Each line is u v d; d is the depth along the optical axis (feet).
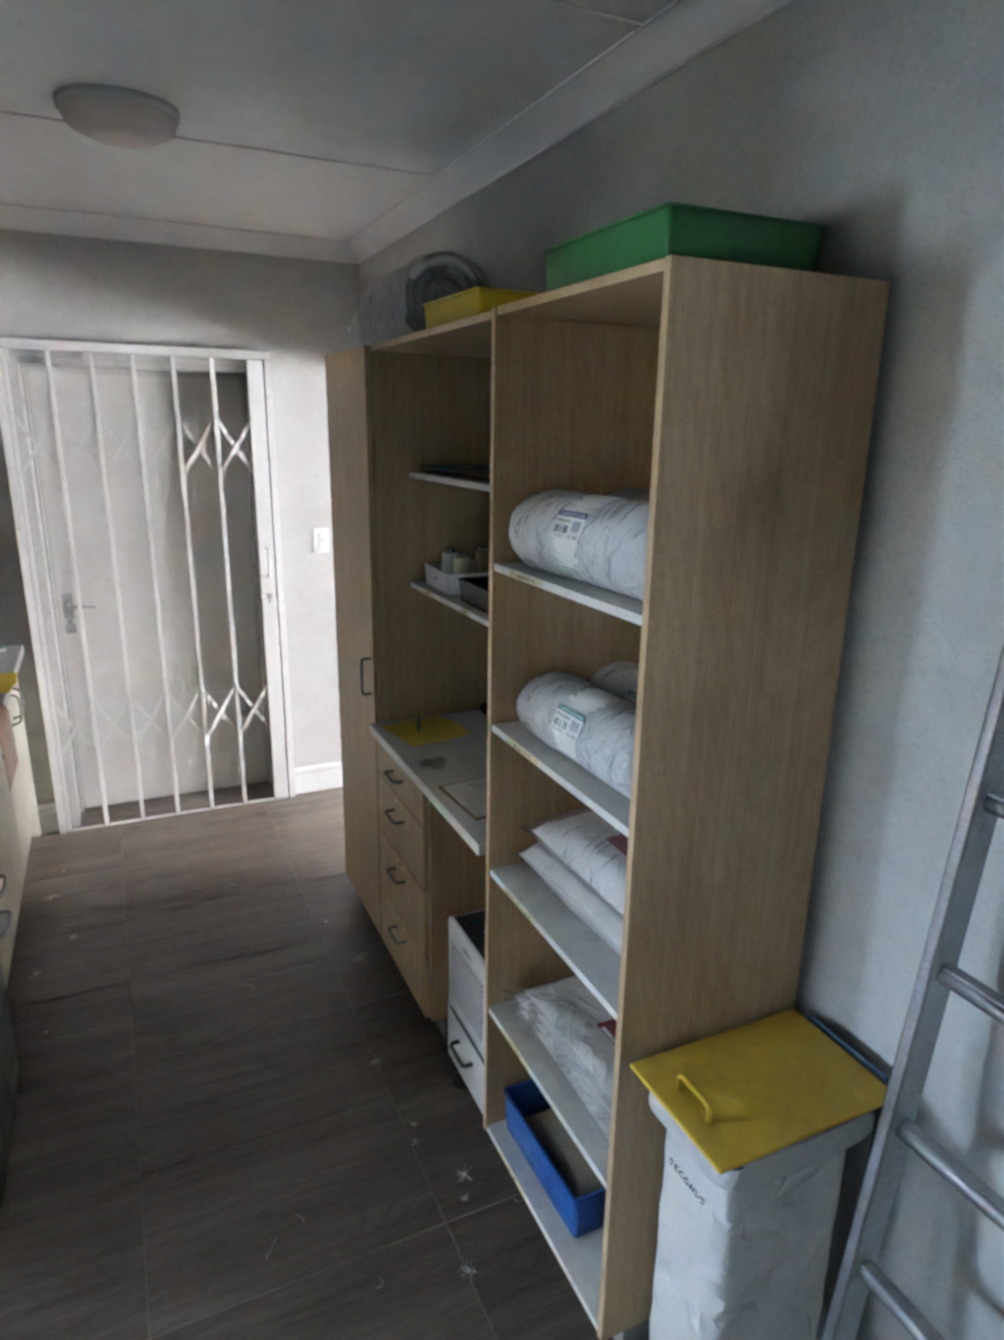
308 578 13.616
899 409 4.407
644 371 5.974
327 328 12.748
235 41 5.979
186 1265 6.311
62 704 12.557
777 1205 4.641
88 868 11.899
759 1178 4.357
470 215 8.938
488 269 8.679
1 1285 6.139
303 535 13.404
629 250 4.371
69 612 12.827
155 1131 7.499
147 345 11.657
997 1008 3.793
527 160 7.676
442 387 8.494
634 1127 5.157
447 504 8.839
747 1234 4.600
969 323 4.008
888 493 4.523
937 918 4.002
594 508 4.859
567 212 7.174
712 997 5.146
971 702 4.205
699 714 4.510
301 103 7.104
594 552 4.674
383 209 10.503
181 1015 8.977
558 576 5.381
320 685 14.171
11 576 11.857
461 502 8.898
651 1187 5.375
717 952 5.059
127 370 12.248
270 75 6.548
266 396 12.474
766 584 4.469
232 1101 7.848
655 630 4.244
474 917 7.960
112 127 7.051
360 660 9.004
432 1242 6.524
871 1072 5.061
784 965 5.353
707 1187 4.592
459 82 6.614
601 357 5.808
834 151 4.611
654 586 4.171
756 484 4.270
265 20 5.661
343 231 11.724
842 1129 4.558
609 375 5.868
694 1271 4.797
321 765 14.509
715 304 3.901
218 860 12.184
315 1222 6.671
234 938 10.341
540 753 5.661
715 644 4.430
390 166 8.771
